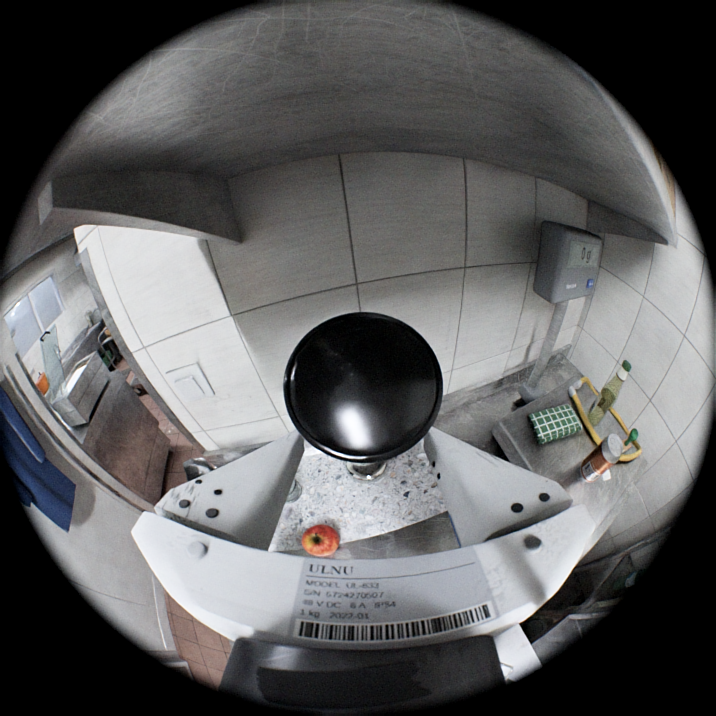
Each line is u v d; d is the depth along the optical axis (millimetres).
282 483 90
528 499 54
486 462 83
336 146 189
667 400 201
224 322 354
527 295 472
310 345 124
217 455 518
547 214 347
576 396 443
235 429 504
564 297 337
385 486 483
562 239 265
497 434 487
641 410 322
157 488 1125
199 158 98
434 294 416
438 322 456
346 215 306
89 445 637
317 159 246
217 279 312
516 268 419
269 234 296
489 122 81
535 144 93
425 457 524
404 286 394
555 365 666
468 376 585
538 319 533
